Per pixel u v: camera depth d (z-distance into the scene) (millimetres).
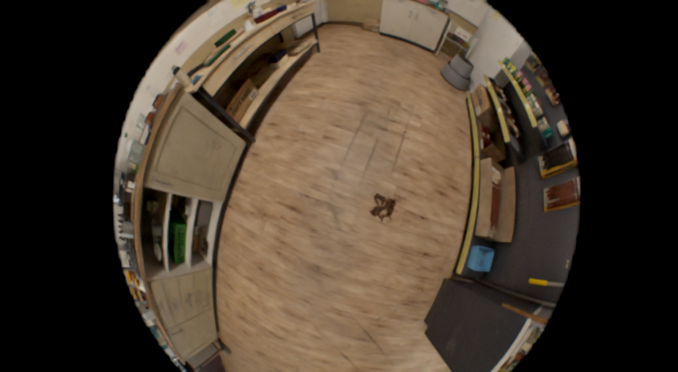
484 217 705
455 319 528
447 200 951
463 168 986
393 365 733
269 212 962
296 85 1132
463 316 483
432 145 1015
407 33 1081
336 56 1201
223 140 705
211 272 777
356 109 1066
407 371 698
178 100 234
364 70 1148
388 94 1092
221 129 644
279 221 952
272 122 1070
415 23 847
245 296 863
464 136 1031
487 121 804
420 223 933
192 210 609
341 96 1091
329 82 1124
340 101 1082
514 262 436
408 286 871
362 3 872
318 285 887
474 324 366
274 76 931
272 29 483
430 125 1043
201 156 563
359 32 1332
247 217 959
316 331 825
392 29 1106
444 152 1006
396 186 972
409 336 794
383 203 952
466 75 904
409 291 865
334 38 1295
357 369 739
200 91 353
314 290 881
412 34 1062
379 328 822
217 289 861
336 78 1131
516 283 339
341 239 930
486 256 722
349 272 898
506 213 631
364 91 1098
